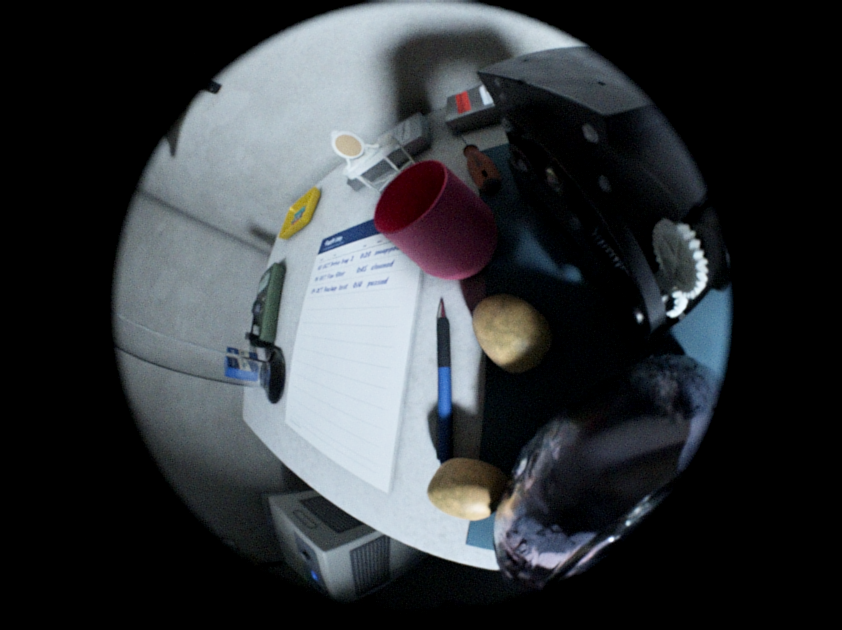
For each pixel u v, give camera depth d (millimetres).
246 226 696
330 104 308
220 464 533
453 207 123
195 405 530
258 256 867
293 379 289
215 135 284
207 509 347
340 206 367
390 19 132
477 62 218
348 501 187
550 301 144
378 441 184
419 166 141
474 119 228
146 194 311
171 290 504
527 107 81
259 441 735
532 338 106
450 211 123
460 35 165
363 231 286
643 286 59
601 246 89
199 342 603
